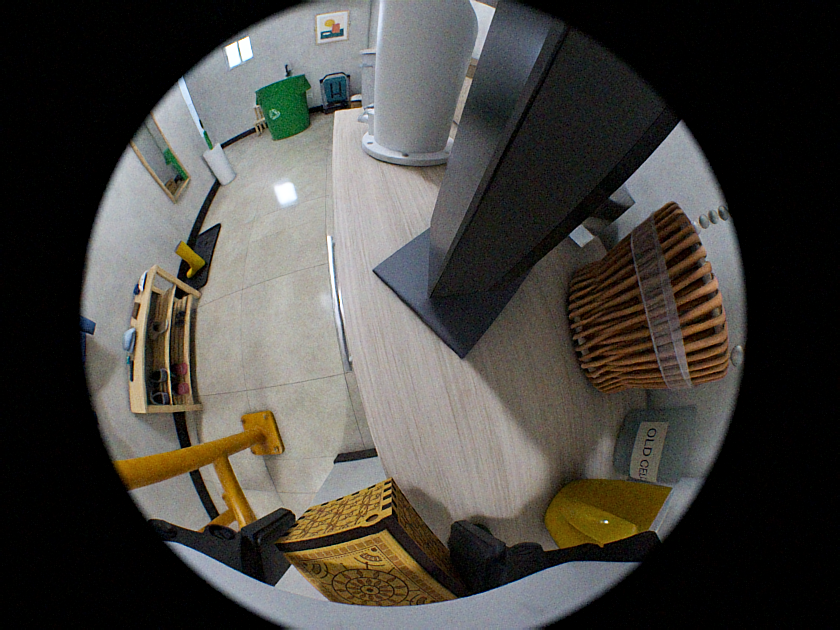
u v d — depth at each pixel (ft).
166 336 1.705
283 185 3.843
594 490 0.236
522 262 0.256
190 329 2.569
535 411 0.412
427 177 0.585
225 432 2.211
